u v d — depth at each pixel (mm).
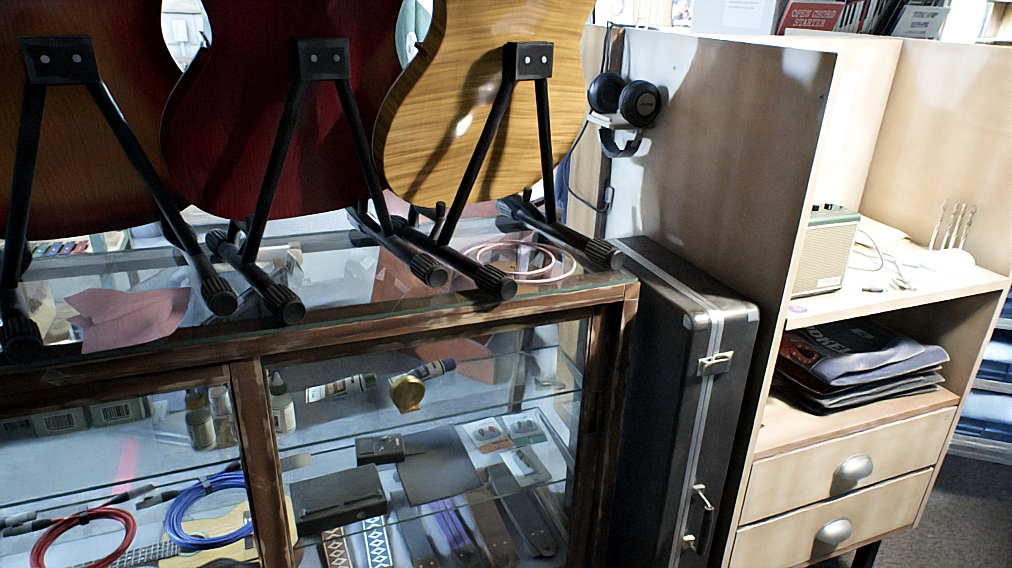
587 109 1493
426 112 1004
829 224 1074
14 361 763
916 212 1415
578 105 1191
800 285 1104
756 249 1078
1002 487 2074
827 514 1355
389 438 1331
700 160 1184
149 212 1028
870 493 1387
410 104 979
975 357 1335
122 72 868
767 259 1057
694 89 1175
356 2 914
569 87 1145
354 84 995
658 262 1206
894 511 1459
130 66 870
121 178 961
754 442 1161
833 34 1555
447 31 929
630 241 1304
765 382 1105
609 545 1381
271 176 941
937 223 1351
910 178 1418
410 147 1034
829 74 900
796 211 987
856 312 1116
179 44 3960
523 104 1096
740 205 1100
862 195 1536
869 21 2317
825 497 1325
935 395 1377
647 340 1135
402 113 982
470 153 1105
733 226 1123
